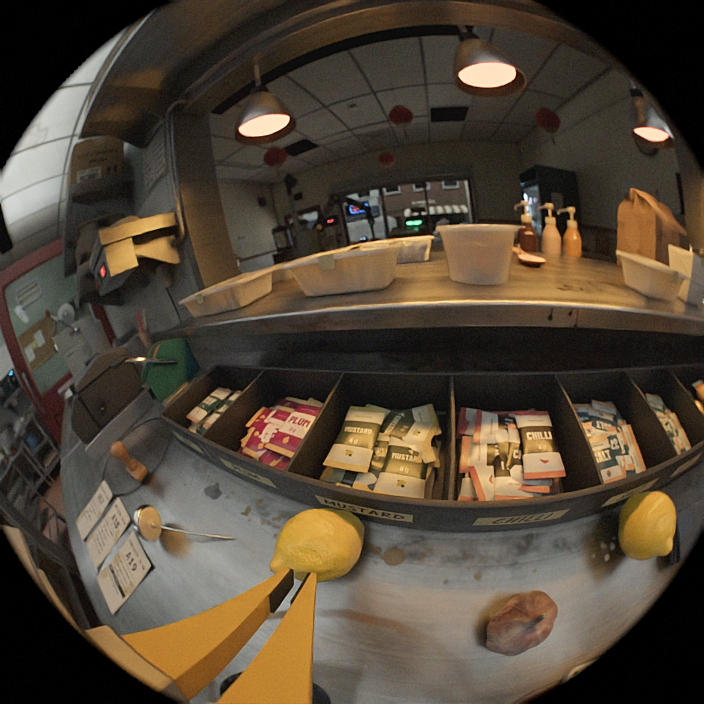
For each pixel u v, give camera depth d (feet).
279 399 1.159
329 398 0.833
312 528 0.411
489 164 9.286
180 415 1.004
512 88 0.522
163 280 1.820
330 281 1.027
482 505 0.368
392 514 0.482
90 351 2.386
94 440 0.809
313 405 0.953
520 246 1.957
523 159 7.912
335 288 1.039
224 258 1.987
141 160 1.191
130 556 0.330
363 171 12.150
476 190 10.594
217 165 7.665
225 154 6.915
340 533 0.416
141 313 2.607
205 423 0.938
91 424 0.835
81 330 2.165
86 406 0.823
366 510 0.510
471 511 0.382
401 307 0.791
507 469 0.517
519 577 0.276
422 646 0.187
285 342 1.749
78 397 0.763
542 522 0.356
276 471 0.563
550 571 0.238
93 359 0.926
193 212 1.525
